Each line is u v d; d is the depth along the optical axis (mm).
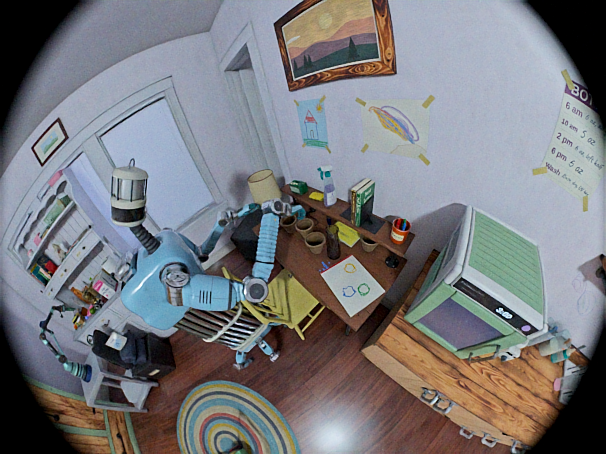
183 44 653
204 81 1007
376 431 514
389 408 622
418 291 552
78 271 641
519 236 204
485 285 185
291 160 1143
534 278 123
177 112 1000
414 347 405
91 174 644
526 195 186
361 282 727
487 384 174
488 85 146
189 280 428
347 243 900
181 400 751
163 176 1208
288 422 677
